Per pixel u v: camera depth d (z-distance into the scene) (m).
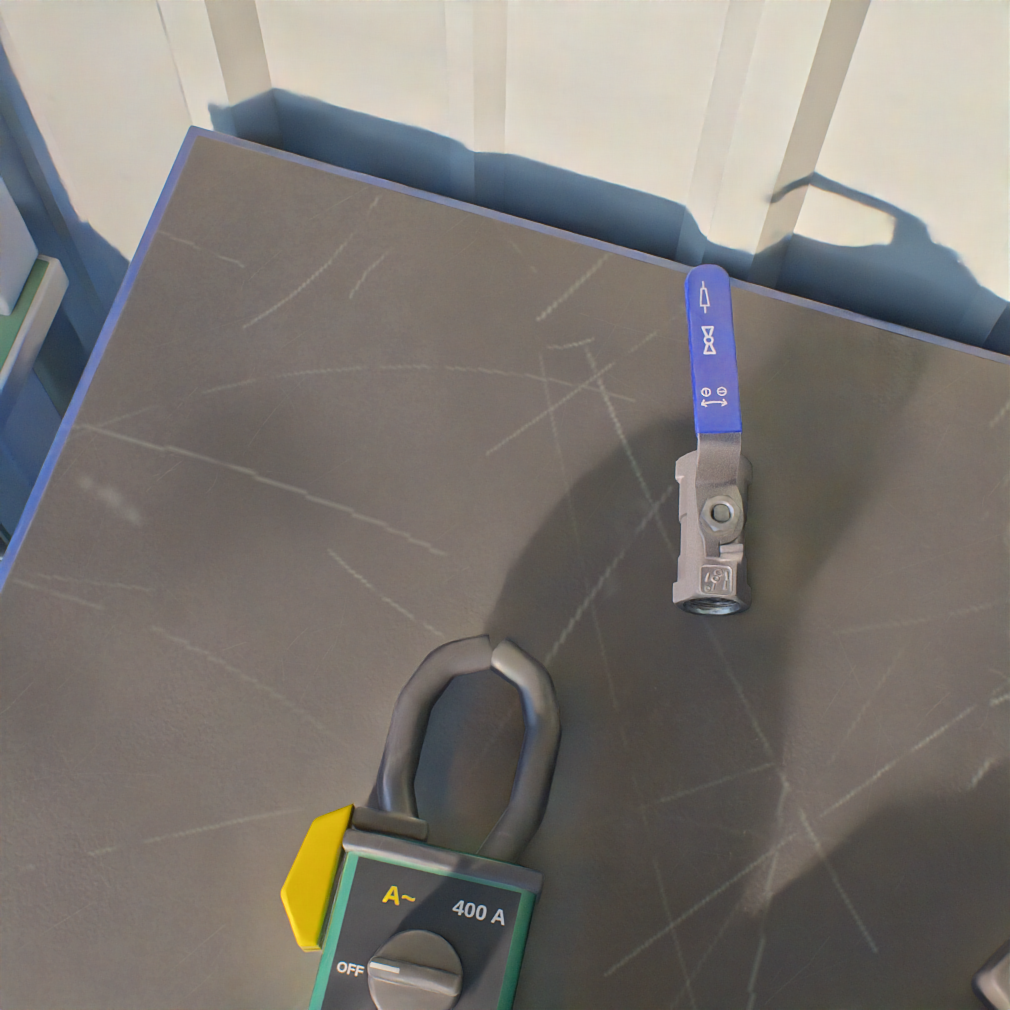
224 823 0.638
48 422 1.070
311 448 0.687
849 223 0.708
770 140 0.644
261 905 0.628
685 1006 0.617
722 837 0.637
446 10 0.660
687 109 0.671
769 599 0.668
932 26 0.584
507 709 0.653
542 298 0.710
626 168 0.722
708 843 0.636
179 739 0.648
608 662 0.659
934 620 0.665
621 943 0.624
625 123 0.692
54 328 1.096
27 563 0.671
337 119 0.758
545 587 0.669
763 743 0.649
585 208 0.762
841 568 0.672
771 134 0.640
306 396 0.695
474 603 0.666
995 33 0.577
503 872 0.597
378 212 0.722
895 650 0.661
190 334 0.703
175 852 0.634
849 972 0.621
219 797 0.641
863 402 0.695
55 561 0.671
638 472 0.685
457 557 0.672
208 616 0.664
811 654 0.660
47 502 0.679
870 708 0.654
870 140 0.653
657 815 0.640
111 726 0.649
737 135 0.647
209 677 0.656
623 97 0.676
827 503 0.681
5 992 0.617
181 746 0.647
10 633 0.661
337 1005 0.583
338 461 0.685
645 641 0.662
